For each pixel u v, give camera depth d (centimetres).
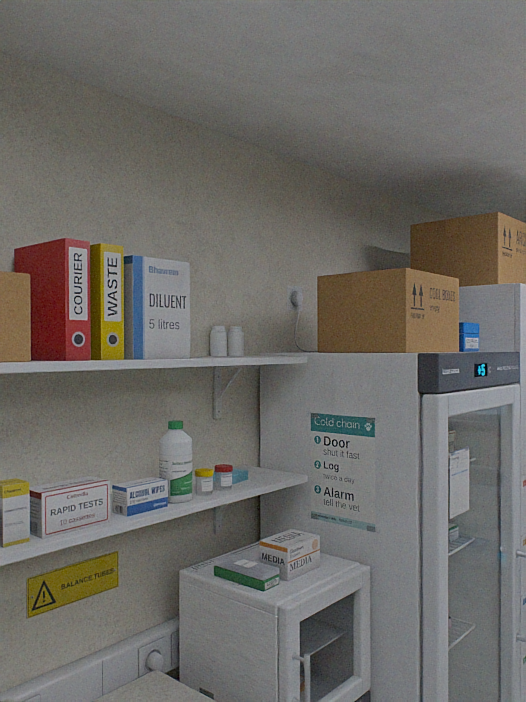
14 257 129.8
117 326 126.1
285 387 181.2
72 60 134.0
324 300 175.2
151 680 141.9
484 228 205.1
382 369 159.9
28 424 134.8
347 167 214.2
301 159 204.9
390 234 253.5
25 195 134.1
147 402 159.4
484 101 157.2
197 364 139.9
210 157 176.1
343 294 171.1
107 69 138.4
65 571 141.4
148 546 159.7
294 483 166.9
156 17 116.7
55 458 139.7
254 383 190.6
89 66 136.9
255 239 190.7
